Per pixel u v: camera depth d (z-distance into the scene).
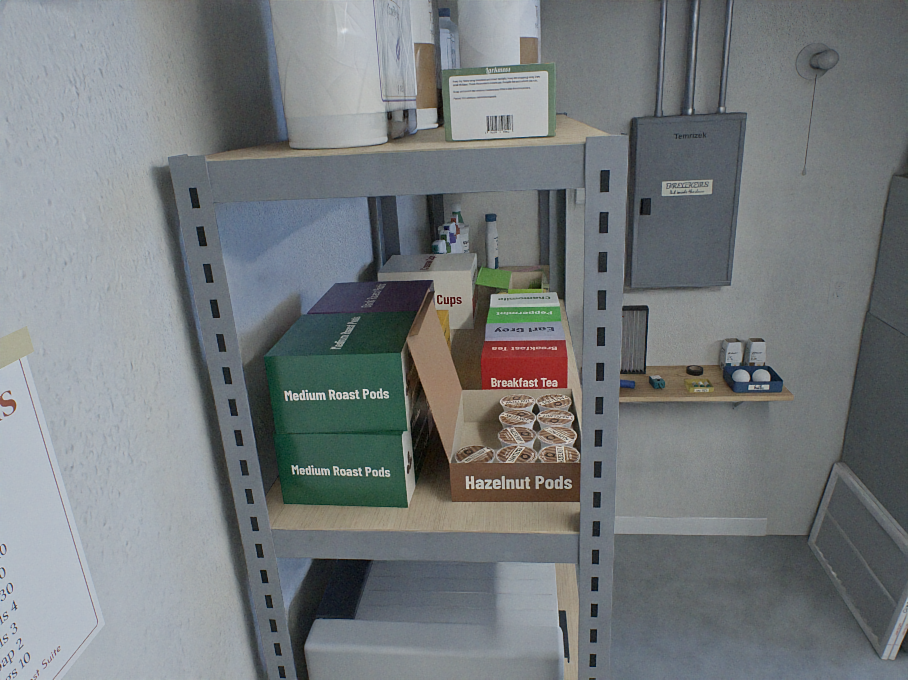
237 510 0.780
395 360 0.756
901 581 2.203
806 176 2.367
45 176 0.511
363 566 1.071
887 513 2.345
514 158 0.614
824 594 2.532
